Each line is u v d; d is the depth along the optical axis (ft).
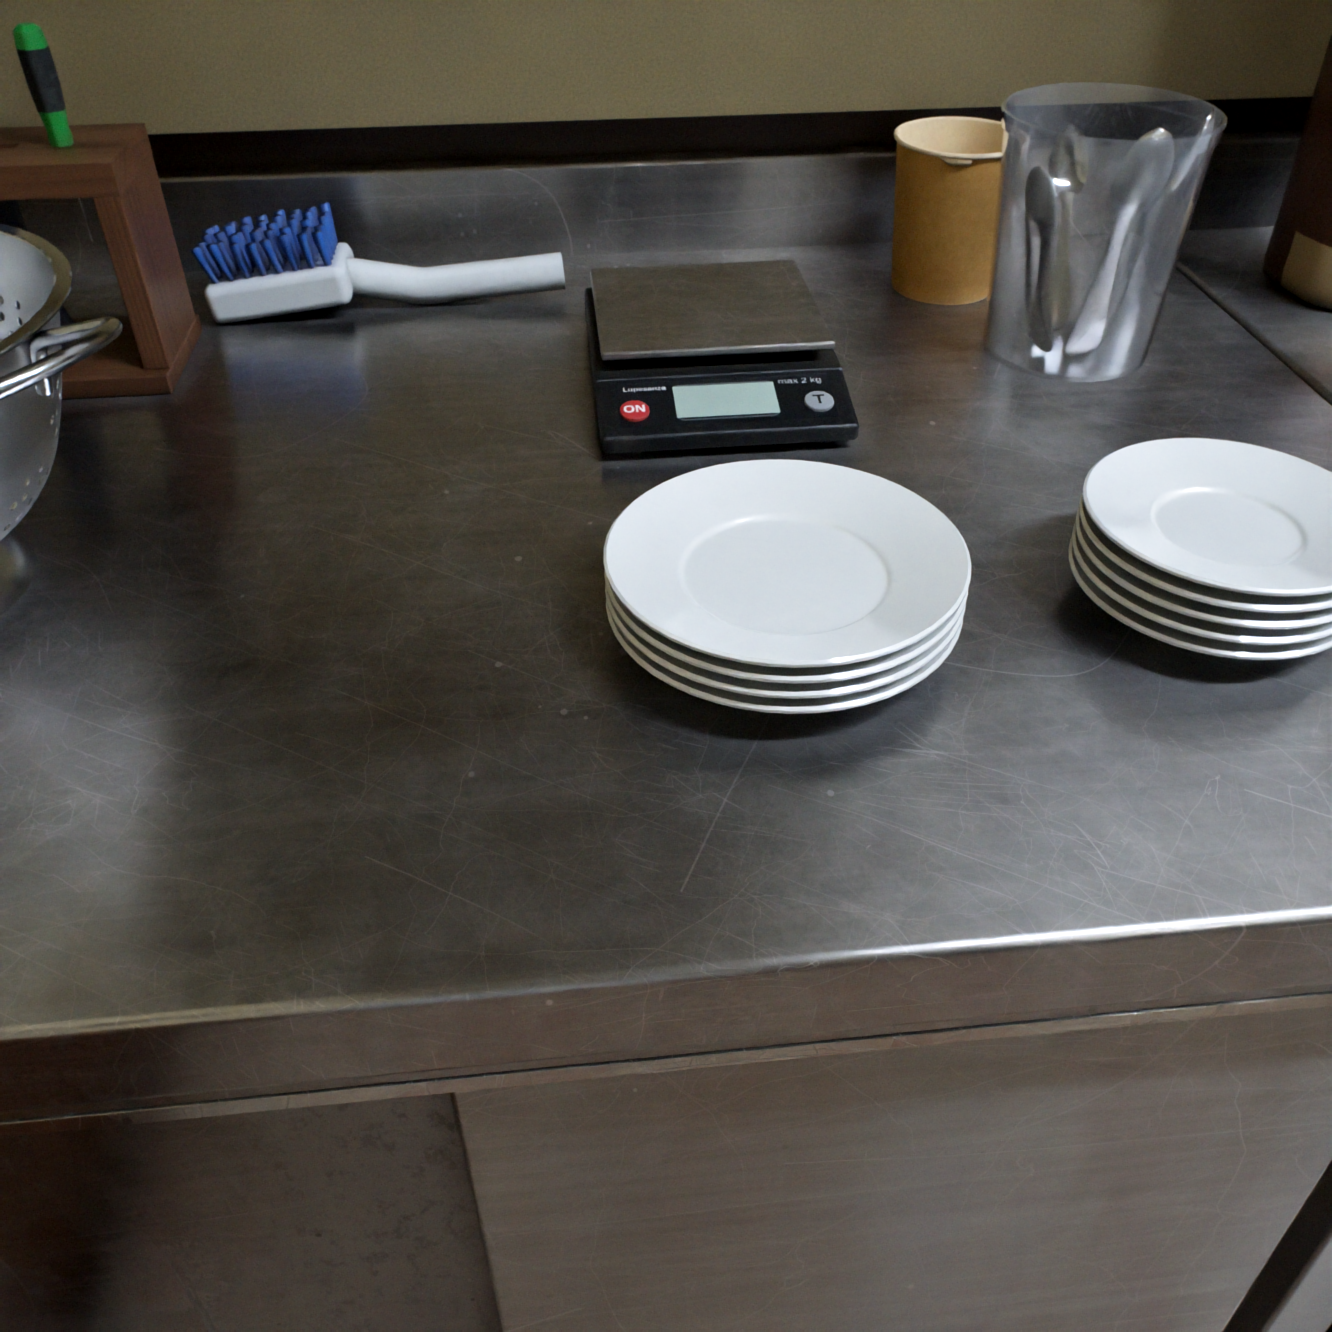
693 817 1.367
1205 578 1.462
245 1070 1.221
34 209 2.522
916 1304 1.920
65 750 1.455
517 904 1.270
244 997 1.181
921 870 1.305
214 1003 1.176
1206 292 2.557
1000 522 1.845
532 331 2.392
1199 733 1.474
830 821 1.362
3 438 1.461
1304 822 1.359
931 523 1.611
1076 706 1.514
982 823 1.359
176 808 1.379
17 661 1.587
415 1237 1.779
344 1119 1.570
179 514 1.867
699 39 2.533
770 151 2.649
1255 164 2.745
